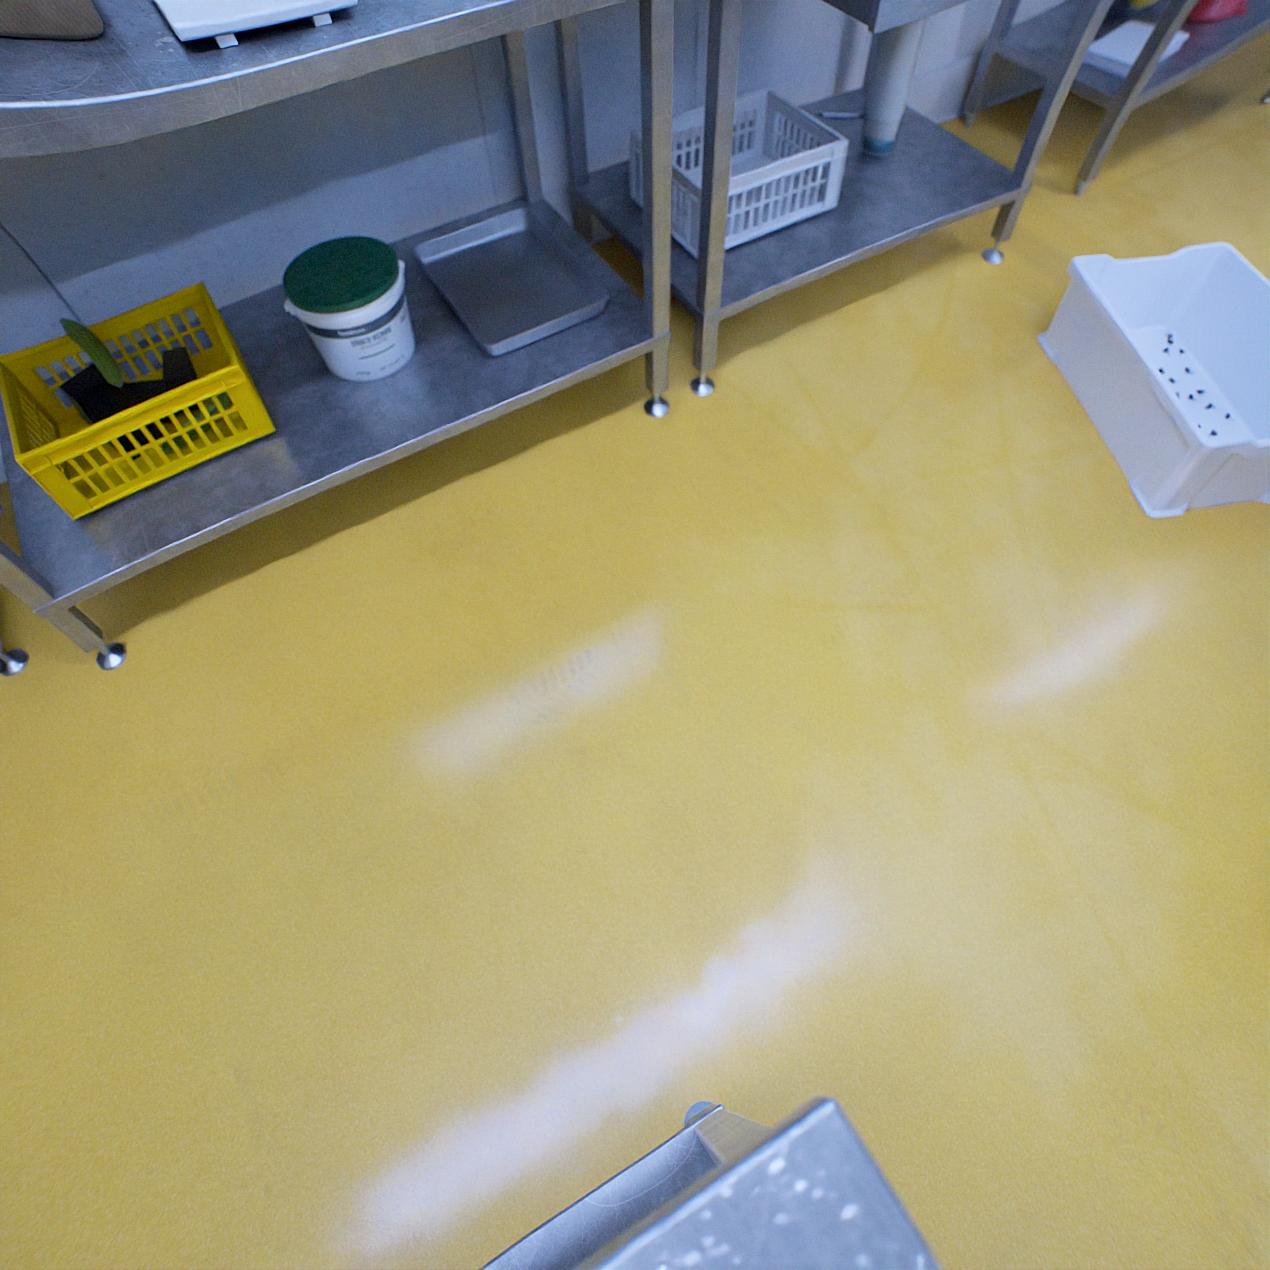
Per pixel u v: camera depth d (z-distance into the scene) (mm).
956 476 1681
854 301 1993
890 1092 1089
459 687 1440
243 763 1371
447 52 1604
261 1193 1039
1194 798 1298
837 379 1845
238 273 1722
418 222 1865
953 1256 990
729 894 1238
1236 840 1258
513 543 1613
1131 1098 1074
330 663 1473
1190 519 1610
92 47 901
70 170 1424
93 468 1438
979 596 1520
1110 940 1185
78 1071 1122
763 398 1818
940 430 1752
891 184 1891
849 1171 331
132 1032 1145
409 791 1338
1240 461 1493
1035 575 1543
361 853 1285
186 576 1586
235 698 1438
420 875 1264
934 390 1819
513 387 1539
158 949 1207
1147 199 2237
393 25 945
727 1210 325
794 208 1818
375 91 1589
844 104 2111
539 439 1766
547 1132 1074
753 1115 1080
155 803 1335
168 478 1434
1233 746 1344
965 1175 1032
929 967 1176
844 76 2184
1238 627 1471
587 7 1036
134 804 1334
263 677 1460
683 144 1813
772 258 1737
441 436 1497
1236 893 1215
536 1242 818
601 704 1415
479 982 1179
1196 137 2391
